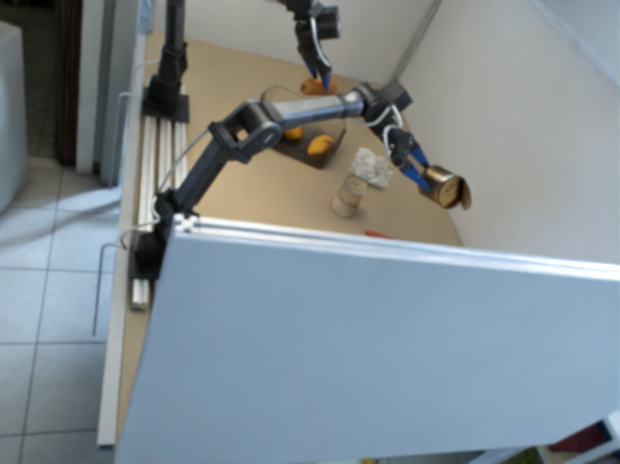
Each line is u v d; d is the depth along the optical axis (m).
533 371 0.812
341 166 1.694
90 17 1.867
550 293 0.607
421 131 1.952
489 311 0.617
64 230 2.184
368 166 1.708
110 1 1.849
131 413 0.672
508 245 1.465
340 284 0.511
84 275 2.079
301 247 0.456
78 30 1.917
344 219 1.522
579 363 0.821
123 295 1.097
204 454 0.855
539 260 0.580
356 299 0.540
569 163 1.296
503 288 0.577
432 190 1.206
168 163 1.364
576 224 1.258
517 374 0.810
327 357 0.639
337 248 0.474
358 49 2.036
